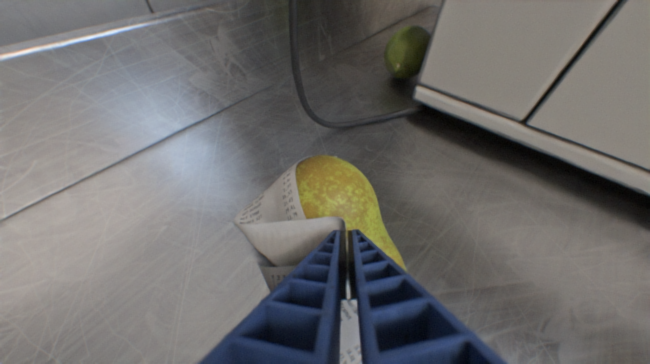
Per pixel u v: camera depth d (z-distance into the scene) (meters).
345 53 0.351
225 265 0.147
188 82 0.210
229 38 0.218
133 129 0.196
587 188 0.194
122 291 0.136
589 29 0.144
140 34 0.169
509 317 0.132
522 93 0.184
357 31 0.359
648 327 0.131
